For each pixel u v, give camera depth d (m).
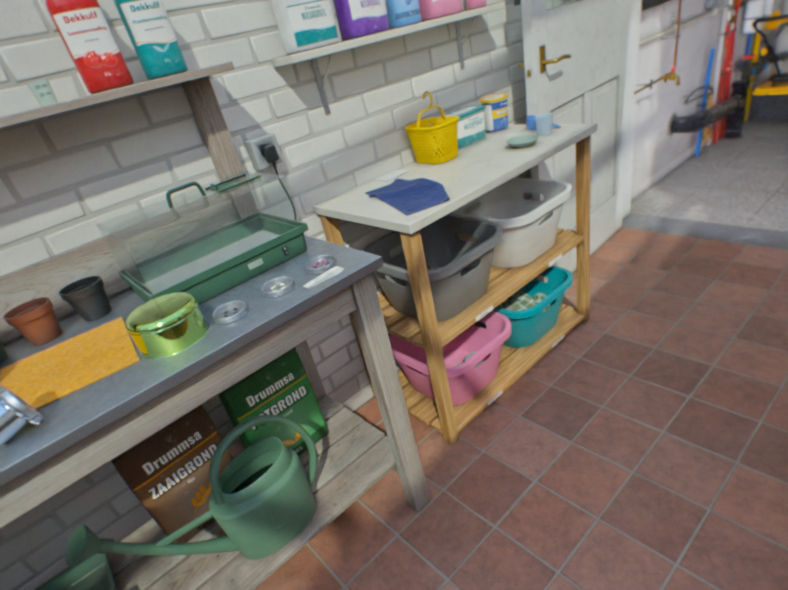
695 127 3.151
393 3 1.468
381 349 1.183
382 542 1.433
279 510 1.204
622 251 2.609
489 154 1.645
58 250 1.143
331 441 1.551
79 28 0.967
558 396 1.789
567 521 1.368
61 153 1.098
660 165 3.302
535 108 1.905
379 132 1.658
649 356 1.870
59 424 0.772
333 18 1.332
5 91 1.007
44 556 1.316
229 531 1.174
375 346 1.167
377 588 1.318
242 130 1.352
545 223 1.760
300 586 1.369
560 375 1.885
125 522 1.441
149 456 1.197
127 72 1.043
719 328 1.922
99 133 1.132
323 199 1.583
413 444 1.377
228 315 0.971
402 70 1.649
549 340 2.001
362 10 1.371
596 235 2.620
